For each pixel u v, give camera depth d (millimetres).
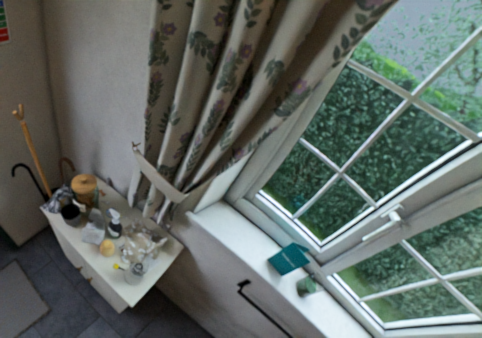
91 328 1195
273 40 166
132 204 798
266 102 263
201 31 224
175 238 860
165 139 458
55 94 901
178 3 227
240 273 638
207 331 1172
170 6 231
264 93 222
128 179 878
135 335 1175
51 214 890
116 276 724
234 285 702
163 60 340
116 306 1059
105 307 1296
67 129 1031
